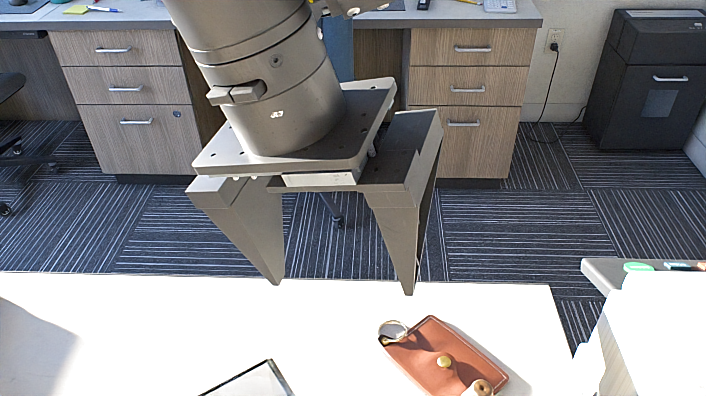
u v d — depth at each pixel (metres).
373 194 0.258
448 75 1.816
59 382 0.501
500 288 0.581
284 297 0.578
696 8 2.240
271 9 0.223
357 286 0.588
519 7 1.734
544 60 2.423
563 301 1.716
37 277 0.610
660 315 0.476
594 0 2.242
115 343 0.535
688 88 2.154
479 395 0.309
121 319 0.559
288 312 0.562
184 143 2.053
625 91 2.177
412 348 0.515
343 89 0.296
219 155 0.284
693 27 2.038
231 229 0.325
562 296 1.733
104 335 0.543
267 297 0.579
